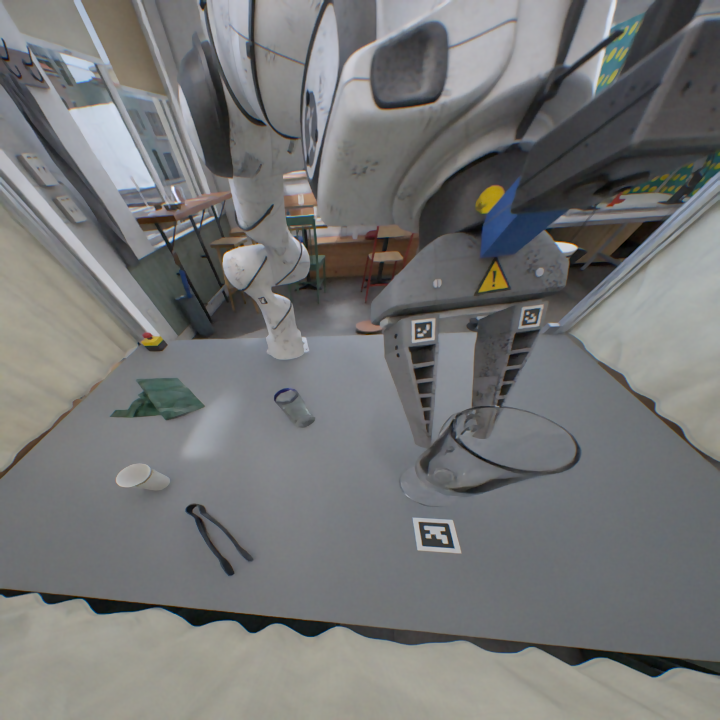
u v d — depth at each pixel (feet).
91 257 4.846
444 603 1.303
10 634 1.045
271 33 0.611
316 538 1.567
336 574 1.428
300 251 1.934
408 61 0.275
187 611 2.172
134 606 2.198
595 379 2.327
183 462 2.043
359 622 1.277
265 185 1.346
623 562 1.363
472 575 1.375
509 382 0.567
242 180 1.324
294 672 0.919
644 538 1.432
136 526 1.708
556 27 0.259
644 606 1.236
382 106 0.289
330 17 0.371
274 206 1.478
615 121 0.217
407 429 2.097
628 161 0.231
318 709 0.704
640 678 0.970
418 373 0.574
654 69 0.192
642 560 1.363
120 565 1.548
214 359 3.057
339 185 0.384
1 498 1.942
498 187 0.355
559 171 0.261
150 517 1.744
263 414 2.348
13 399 2.167
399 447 1.981
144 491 1.888
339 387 2.526
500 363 0.545
